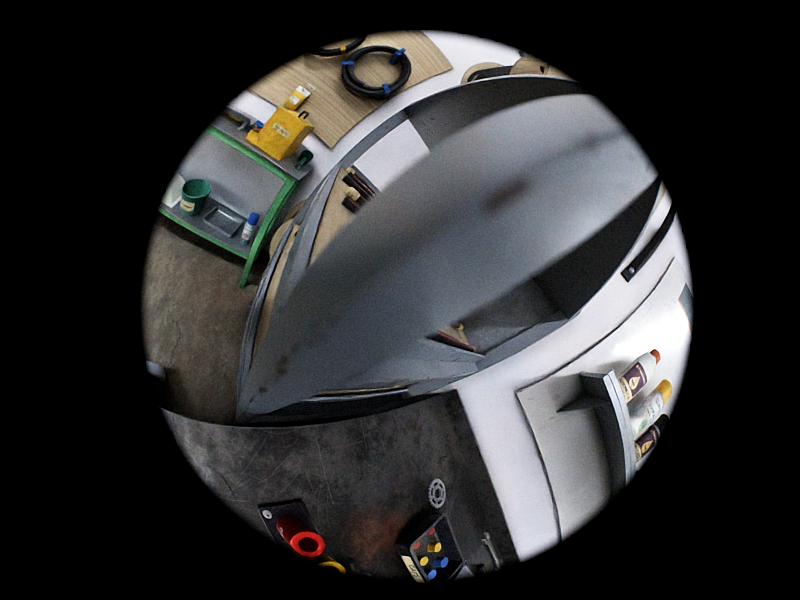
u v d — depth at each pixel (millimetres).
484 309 494
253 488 55
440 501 214
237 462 63
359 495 139
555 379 329
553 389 323
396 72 336
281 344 53
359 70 280
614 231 95
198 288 479
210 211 415
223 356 520
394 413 297
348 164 408
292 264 92
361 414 659
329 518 86
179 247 347
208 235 428
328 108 428
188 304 398
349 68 230
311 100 349
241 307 729
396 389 516
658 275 176
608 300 300
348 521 96
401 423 294
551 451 259
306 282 54
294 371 52
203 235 406
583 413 251
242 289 774
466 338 487
